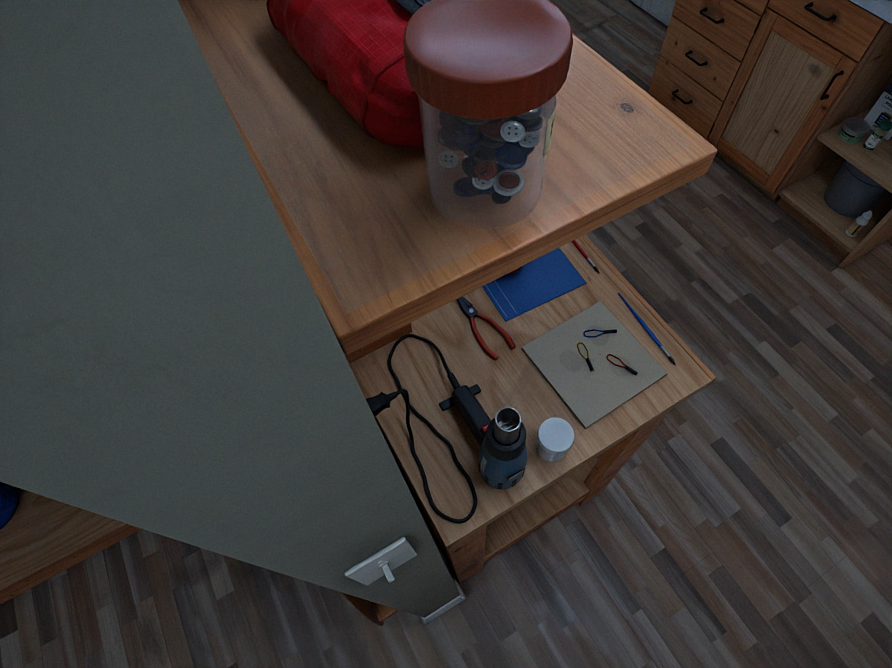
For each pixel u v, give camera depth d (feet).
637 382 3.273
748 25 6.693
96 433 0.584
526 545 5.600
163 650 5.221
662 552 5.508
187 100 0.368
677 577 5.382
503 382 3.338
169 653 5.206
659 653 5.052
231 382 0.643
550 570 5.467
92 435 0.583
